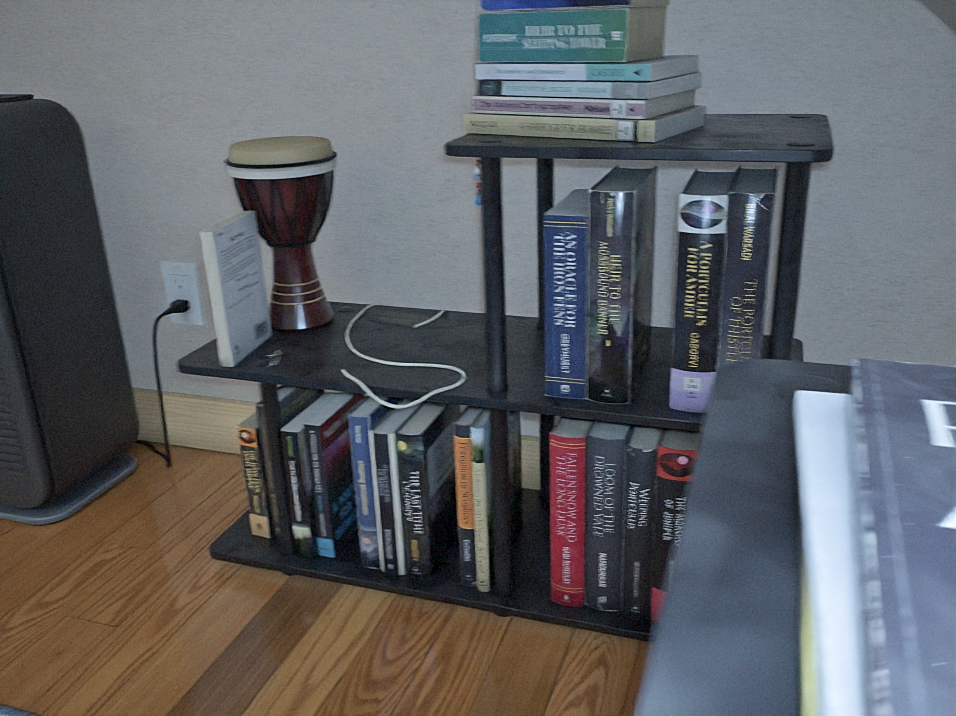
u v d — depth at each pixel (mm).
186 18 1339
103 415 1452
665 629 194
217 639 1122
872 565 155
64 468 1381
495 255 973
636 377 1025
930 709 123
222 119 1380
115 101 1433
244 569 1262
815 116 1039
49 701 1030
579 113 921
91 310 1406
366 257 1384
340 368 1119
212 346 1211
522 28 926
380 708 1000
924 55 1041
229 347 1126
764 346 1139
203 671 1067
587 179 1225
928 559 156
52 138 1304
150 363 1610
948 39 1028
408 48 1242
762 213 865
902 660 133
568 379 1001
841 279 1161
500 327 1005
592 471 1037
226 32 1325
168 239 1497
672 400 971
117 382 1476
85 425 1415
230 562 1280
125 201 1498
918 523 167
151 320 1573
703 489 249
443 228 1323
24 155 1258
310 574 1205
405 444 1105
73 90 1452
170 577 1251
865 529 166
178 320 1547
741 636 191
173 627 1147
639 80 875
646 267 1025
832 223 1140
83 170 1365
